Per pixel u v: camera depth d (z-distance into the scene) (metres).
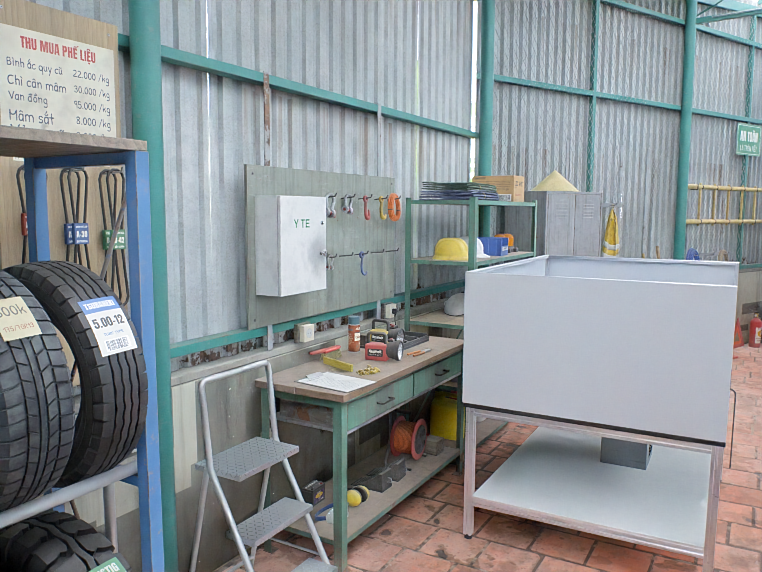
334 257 3.465
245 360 3.053
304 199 3.089
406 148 4.451
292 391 2.929
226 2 2.903
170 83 2.694
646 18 6.430
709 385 2.644
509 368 3.054
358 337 3.621
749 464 4.235
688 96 6.776
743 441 4.665
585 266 4.260
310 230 3.145
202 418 2.335
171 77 2.697
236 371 2.482
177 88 2.713
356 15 3.820
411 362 3.400
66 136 1.396
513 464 3.634
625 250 6.712
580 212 5.434
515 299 3.007
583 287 2.852
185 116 2.749
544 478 3.443
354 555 3.105
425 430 3.864
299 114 3.412
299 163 3.440
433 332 4.823
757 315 7.899
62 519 1.689
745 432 4.855
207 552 2.913
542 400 2.992
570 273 4.312
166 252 2.478
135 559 2.564
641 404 2.781
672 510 3.071
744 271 7.946
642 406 2.780
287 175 3.205
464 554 3.119
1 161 2.001
